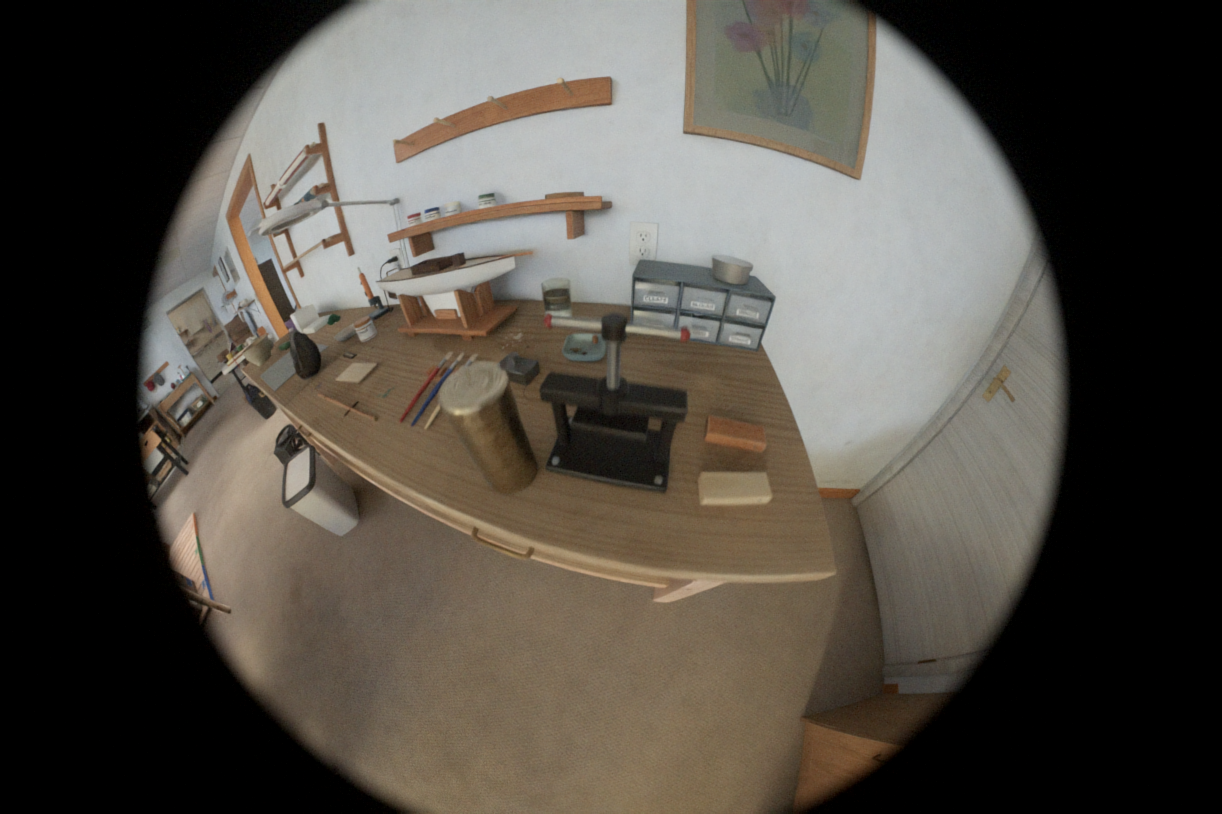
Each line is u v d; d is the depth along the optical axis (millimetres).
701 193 470
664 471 298
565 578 906
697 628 726
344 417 371
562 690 558
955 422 469
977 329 329
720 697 498
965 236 222
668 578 670
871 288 460
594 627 754
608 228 577
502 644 675
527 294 751
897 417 668
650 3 169
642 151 434
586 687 571
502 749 346
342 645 477
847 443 826
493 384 214
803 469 296
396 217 619
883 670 338
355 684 370
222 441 1107
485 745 346
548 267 680
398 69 264
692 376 454
